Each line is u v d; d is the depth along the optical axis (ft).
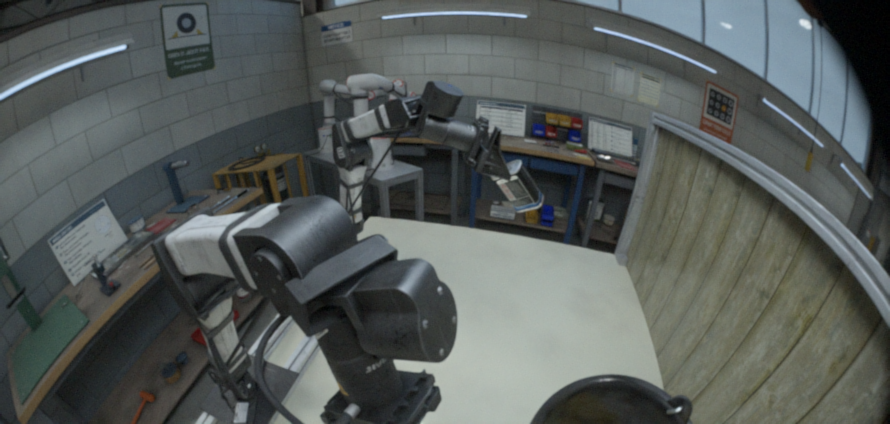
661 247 2.441
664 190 2.364
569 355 2.429
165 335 5.410
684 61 4.397
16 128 1.483
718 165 1.381
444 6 5.507
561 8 5.150
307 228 0.673
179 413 4.739
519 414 2.062
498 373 2.364
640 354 2.324
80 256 3.313
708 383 1.382
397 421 0.824
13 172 1.729
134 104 3.776
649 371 2.164
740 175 1.125
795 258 0.659
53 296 3.033
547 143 7.216
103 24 2.139
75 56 1.650
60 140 2.499
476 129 1.811
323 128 7.568
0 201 1.607
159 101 4.324
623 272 3.292
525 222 8.293
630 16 4.575
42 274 2.753
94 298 2.900
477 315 2.883
